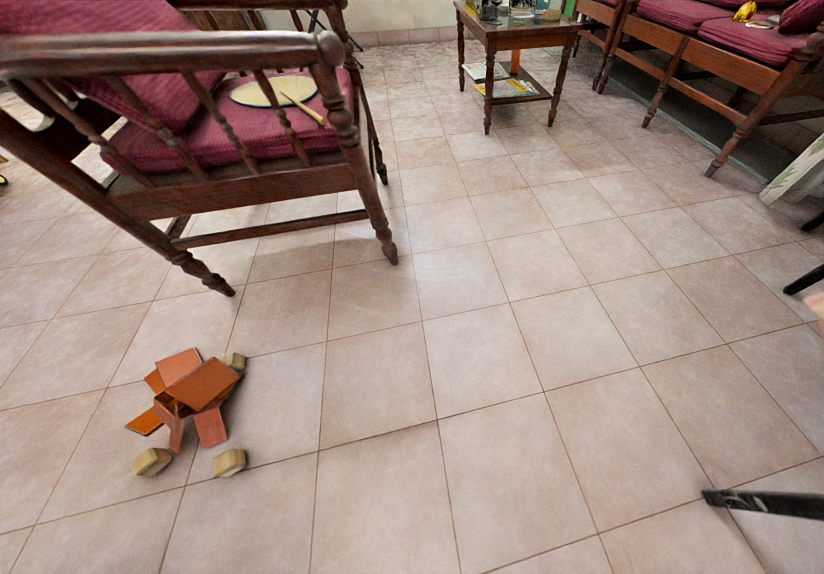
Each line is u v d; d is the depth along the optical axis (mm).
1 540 555
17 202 1207
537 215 1127
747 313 848
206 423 642
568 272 950
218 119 518
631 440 649
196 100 612
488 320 841
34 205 1193
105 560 536
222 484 606
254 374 749
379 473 615
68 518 574
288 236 1066
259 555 539
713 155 1386
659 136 1505
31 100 505
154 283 936
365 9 2341
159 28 614
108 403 708
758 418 675
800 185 1040
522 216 1124
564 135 1520
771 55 986
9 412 697
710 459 626
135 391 725
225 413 692
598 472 613
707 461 623
